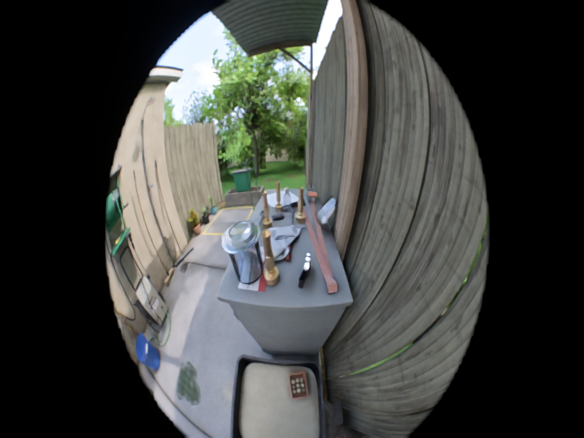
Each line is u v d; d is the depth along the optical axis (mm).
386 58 78
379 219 262
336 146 550
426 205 112
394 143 171
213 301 980
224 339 742
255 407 342
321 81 665
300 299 295
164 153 776
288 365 577
